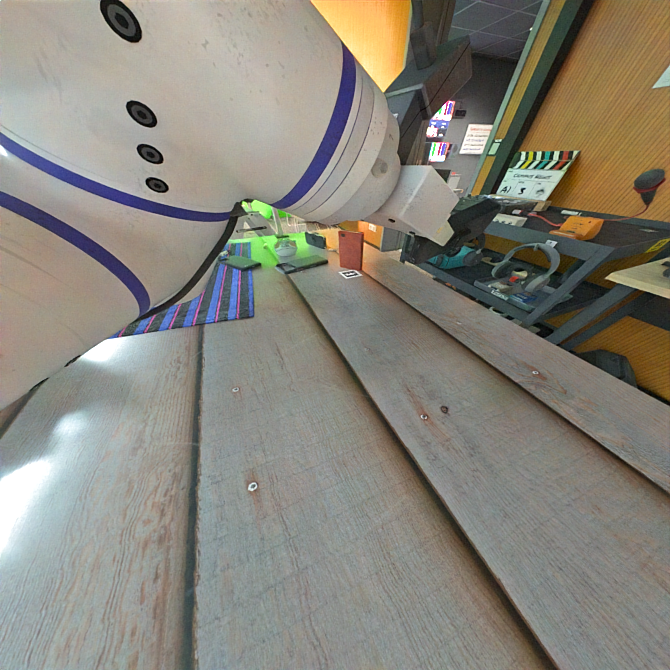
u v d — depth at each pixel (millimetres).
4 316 72
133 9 60
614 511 230
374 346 433
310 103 91
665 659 163
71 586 193
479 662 162
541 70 917
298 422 310
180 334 467
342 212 152
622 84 794
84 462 271
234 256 798
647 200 705
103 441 291
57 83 69
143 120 79
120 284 105
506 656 164
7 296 72
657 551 207
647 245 628
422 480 254
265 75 79
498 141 1188
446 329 474
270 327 484
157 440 292
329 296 590
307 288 627
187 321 498
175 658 164
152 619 178
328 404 332
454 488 247
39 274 79
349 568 200
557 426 303
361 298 581
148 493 246
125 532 220
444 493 244
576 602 184
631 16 731
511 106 1091
